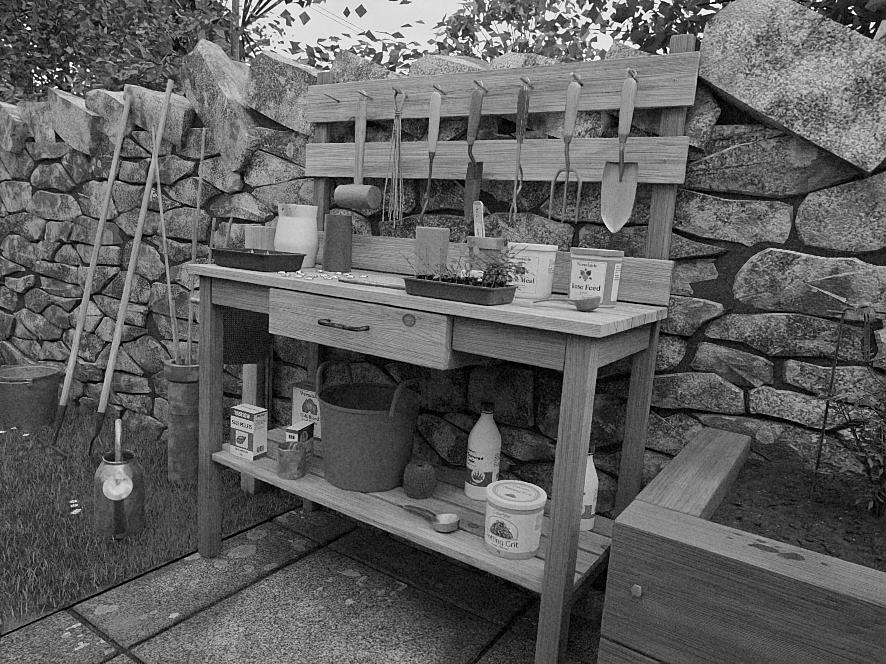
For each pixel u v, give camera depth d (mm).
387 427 1494
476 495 1519
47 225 2937
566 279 1484
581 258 1272
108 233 2666
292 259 1609
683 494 1002
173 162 2356
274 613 1528
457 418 1775
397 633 1485
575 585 1194
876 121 1165
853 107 1180
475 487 1517
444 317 1211
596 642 1502
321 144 1869
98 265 2752
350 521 2033
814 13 1207
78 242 2826
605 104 1393
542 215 1578
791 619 781
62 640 1384
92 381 2878
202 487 1725
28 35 6436
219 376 1687
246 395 2128
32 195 3019
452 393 1768
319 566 1748
